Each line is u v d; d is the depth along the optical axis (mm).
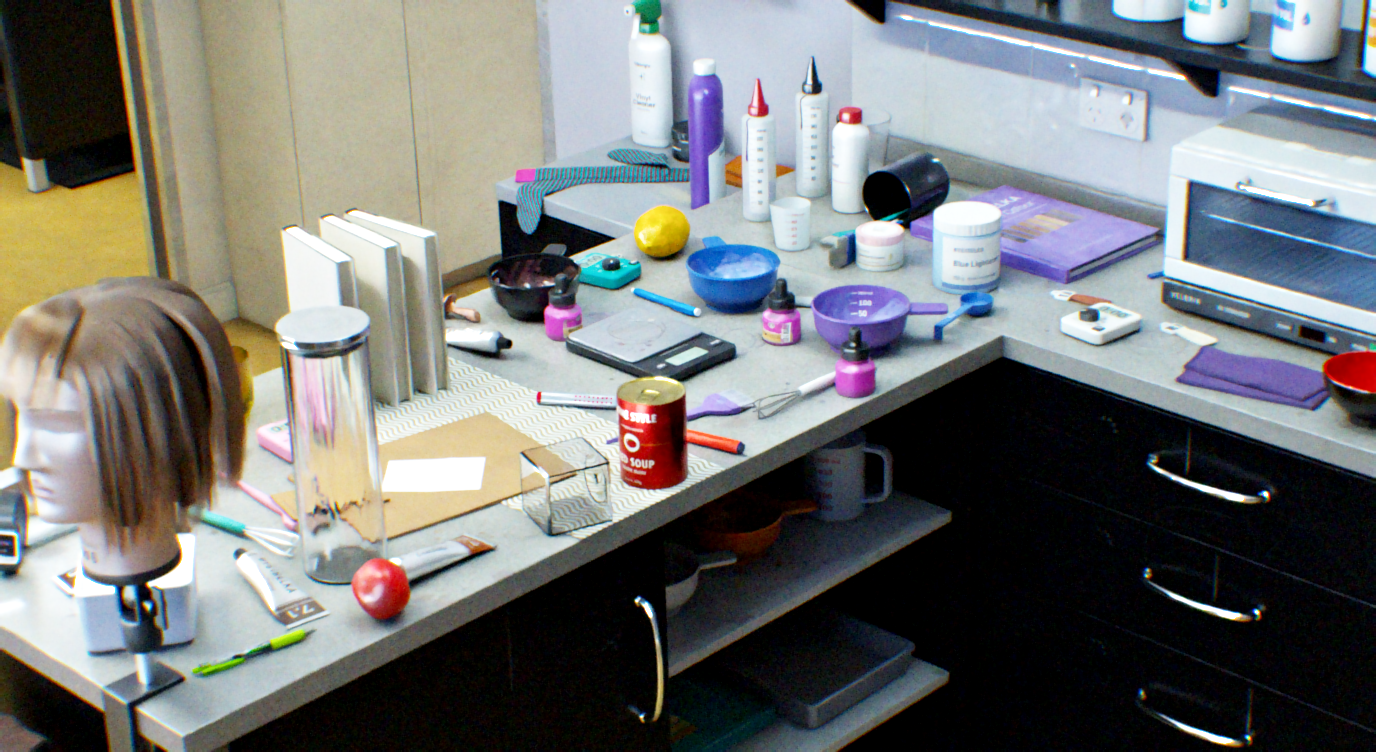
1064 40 3545
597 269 3407
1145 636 3212
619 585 2812
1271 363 3067
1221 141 3174
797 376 3105
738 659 3502
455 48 5520
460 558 2669
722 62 4067
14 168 6678
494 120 5667
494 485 2833
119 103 6574
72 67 6445
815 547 3269
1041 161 3647
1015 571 3339
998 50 3637
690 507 2839
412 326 3060
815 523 3332
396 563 2613
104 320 2251
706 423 2985
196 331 2290
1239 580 3067
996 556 3356
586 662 2808
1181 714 3208
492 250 5778
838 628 3545
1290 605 3024
